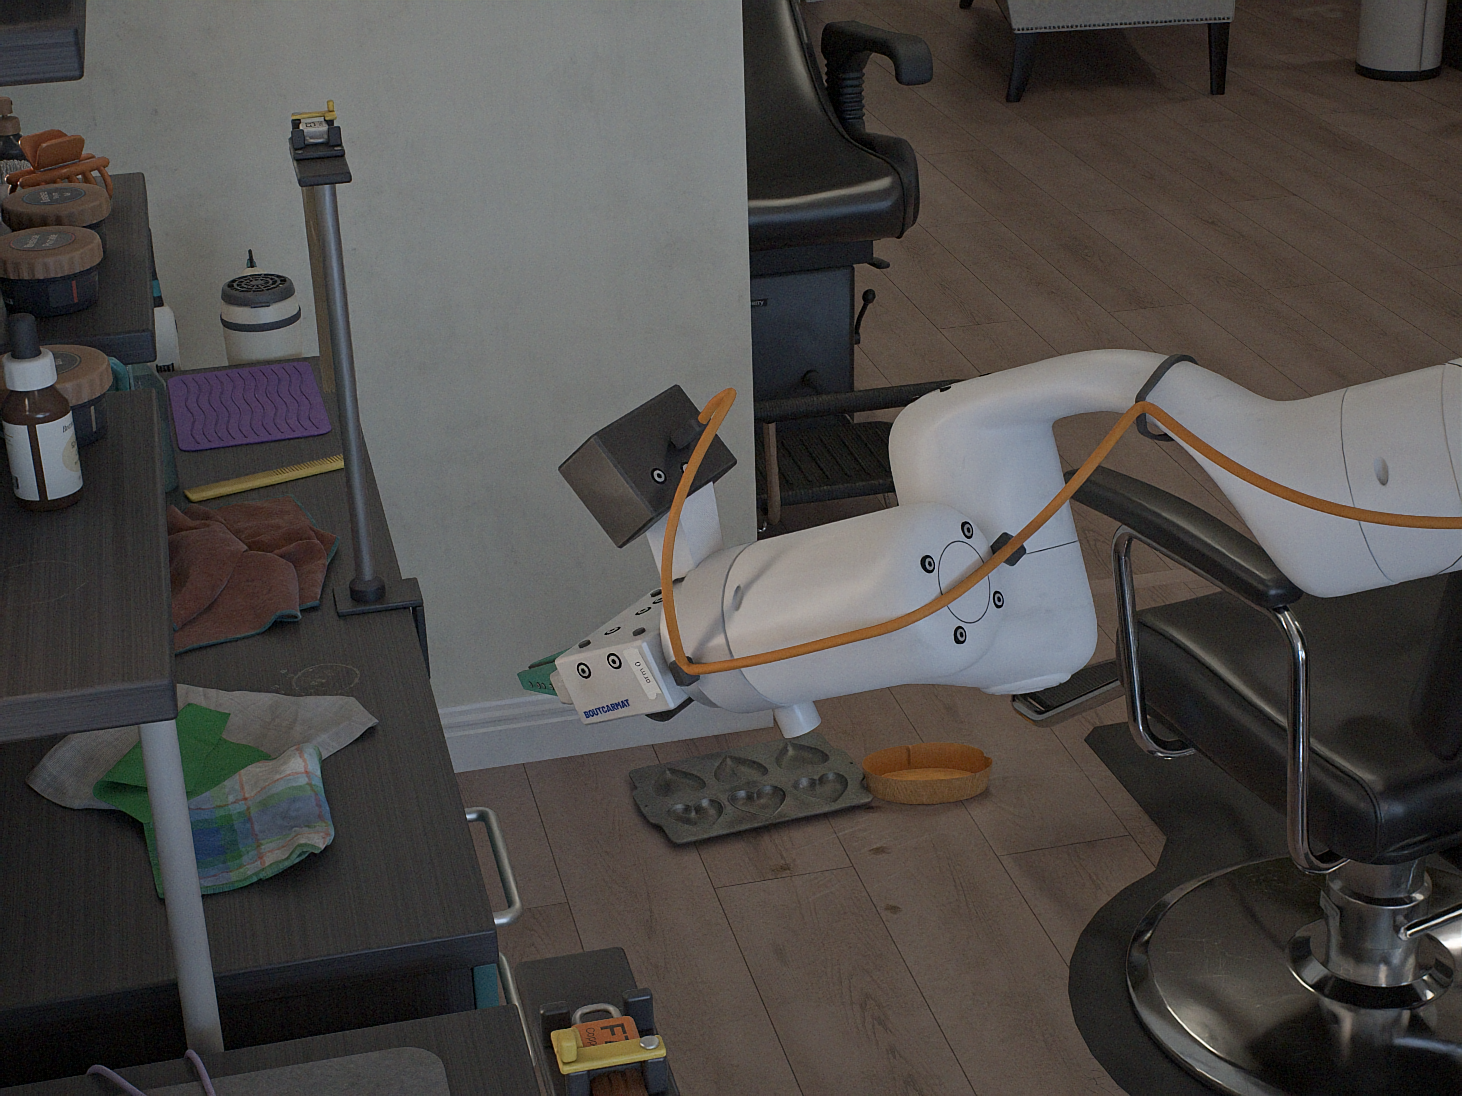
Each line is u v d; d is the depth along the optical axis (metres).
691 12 3.150
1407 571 0.965
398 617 2.099
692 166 3.237
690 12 3.150
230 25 3.015
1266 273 5.495
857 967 3.037
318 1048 1.531
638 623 1.093
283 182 3.113
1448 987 2.866
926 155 6.491
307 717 1.918
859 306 5.368
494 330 3.265
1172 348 5.062
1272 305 5.292
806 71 4.715
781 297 4.547
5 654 1.039
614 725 3.548
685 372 3.358
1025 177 6.269
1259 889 3.090
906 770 3.480
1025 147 6.535
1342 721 2.625
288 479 2.386
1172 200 6.041
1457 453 0.929
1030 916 3.130
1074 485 0.963
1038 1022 2.920
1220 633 2.783
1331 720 2.624
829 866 3.254
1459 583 2.283
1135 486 2.658
